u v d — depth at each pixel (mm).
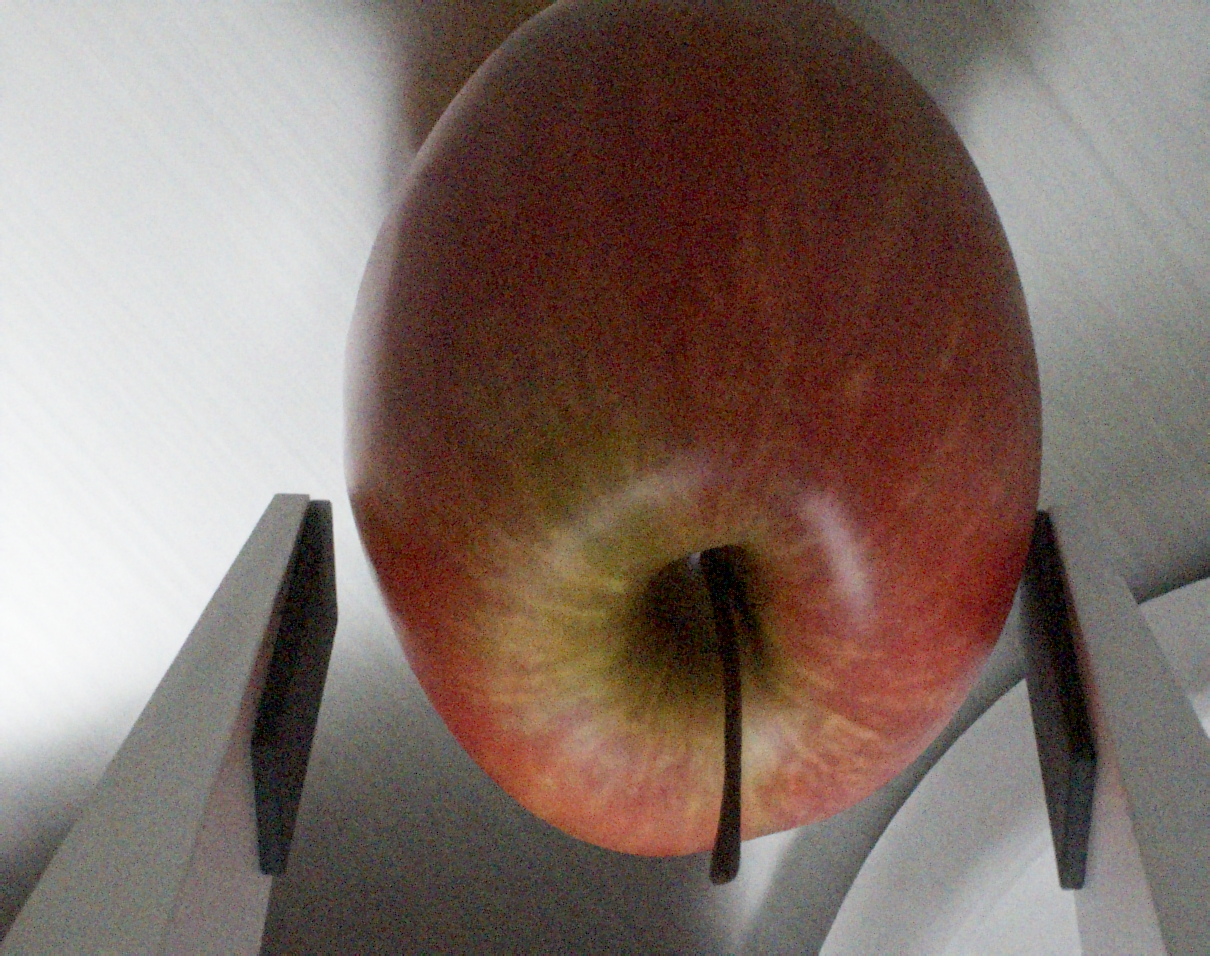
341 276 242
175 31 234
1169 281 249
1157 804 167
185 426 245
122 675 253
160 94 235
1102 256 248
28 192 237
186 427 245
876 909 250
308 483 248
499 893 264
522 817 261
